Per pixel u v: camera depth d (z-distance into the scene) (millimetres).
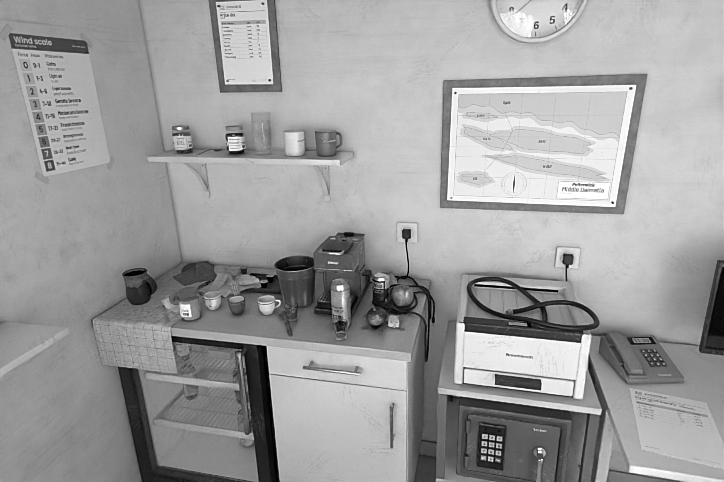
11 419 1529
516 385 1562
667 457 1355
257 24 1878
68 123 1665
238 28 1901
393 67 1820
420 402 2119
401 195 1974
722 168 1678
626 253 1841
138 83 1984
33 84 1535
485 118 1793
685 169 1704
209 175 2152
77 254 1731
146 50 2022
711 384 1653
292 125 1986
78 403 1777
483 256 1976
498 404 1681
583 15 1627
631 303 1898
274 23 1863
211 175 2150
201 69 2001
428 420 2302
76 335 1748
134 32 1950
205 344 1781
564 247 1879
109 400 1925
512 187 1851
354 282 1835
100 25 1782
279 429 1831
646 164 1727
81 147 1722
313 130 1972
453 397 2196
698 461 1340
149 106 2054
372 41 1808
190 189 2198
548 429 1629
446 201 1929
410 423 1790
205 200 2199
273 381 1763
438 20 1733
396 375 1629
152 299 1950
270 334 1663
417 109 1848
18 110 1492
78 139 1708
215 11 1902
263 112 1998
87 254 1774
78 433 1787
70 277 1707
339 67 1866
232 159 1878
